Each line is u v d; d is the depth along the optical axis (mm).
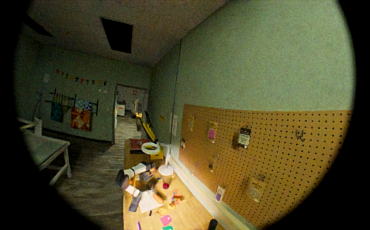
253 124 352
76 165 679
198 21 1013
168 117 1299
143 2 737
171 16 963
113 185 716
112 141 2020
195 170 561
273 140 240
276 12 303
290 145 171
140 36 1378
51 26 610
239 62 537
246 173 266
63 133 1151
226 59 638
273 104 309
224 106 576
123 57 2298
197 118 736
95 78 2099
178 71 1297
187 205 355
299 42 216
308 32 173
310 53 175
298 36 218
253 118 363
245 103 451
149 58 2315
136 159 927
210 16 881
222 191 279
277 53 321
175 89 1228
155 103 2033
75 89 1665
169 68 1638
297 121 180
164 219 218
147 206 301
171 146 1051
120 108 5290
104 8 701
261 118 326
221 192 279
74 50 1678
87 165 832
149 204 324
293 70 245
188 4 775
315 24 138
